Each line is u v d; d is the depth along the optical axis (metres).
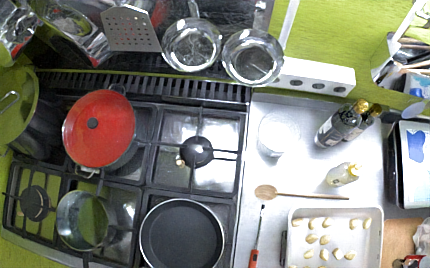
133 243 0.796
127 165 0.913
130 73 0.926
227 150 0.871
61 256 0.777
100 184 0.836
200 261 0.760
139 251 0.788
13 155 0.873
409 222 0.867
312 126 0.937
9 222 0.823
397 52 0.607
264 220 0.838
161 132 0.951
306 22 0.593
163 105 0.941
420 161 0.845
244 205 0.853
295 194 0.849
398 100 0.859
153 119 0.925
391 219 0.873
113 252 0.817
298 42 0.671
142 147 0.933
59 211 0.726
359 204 0.851
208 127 0.959
